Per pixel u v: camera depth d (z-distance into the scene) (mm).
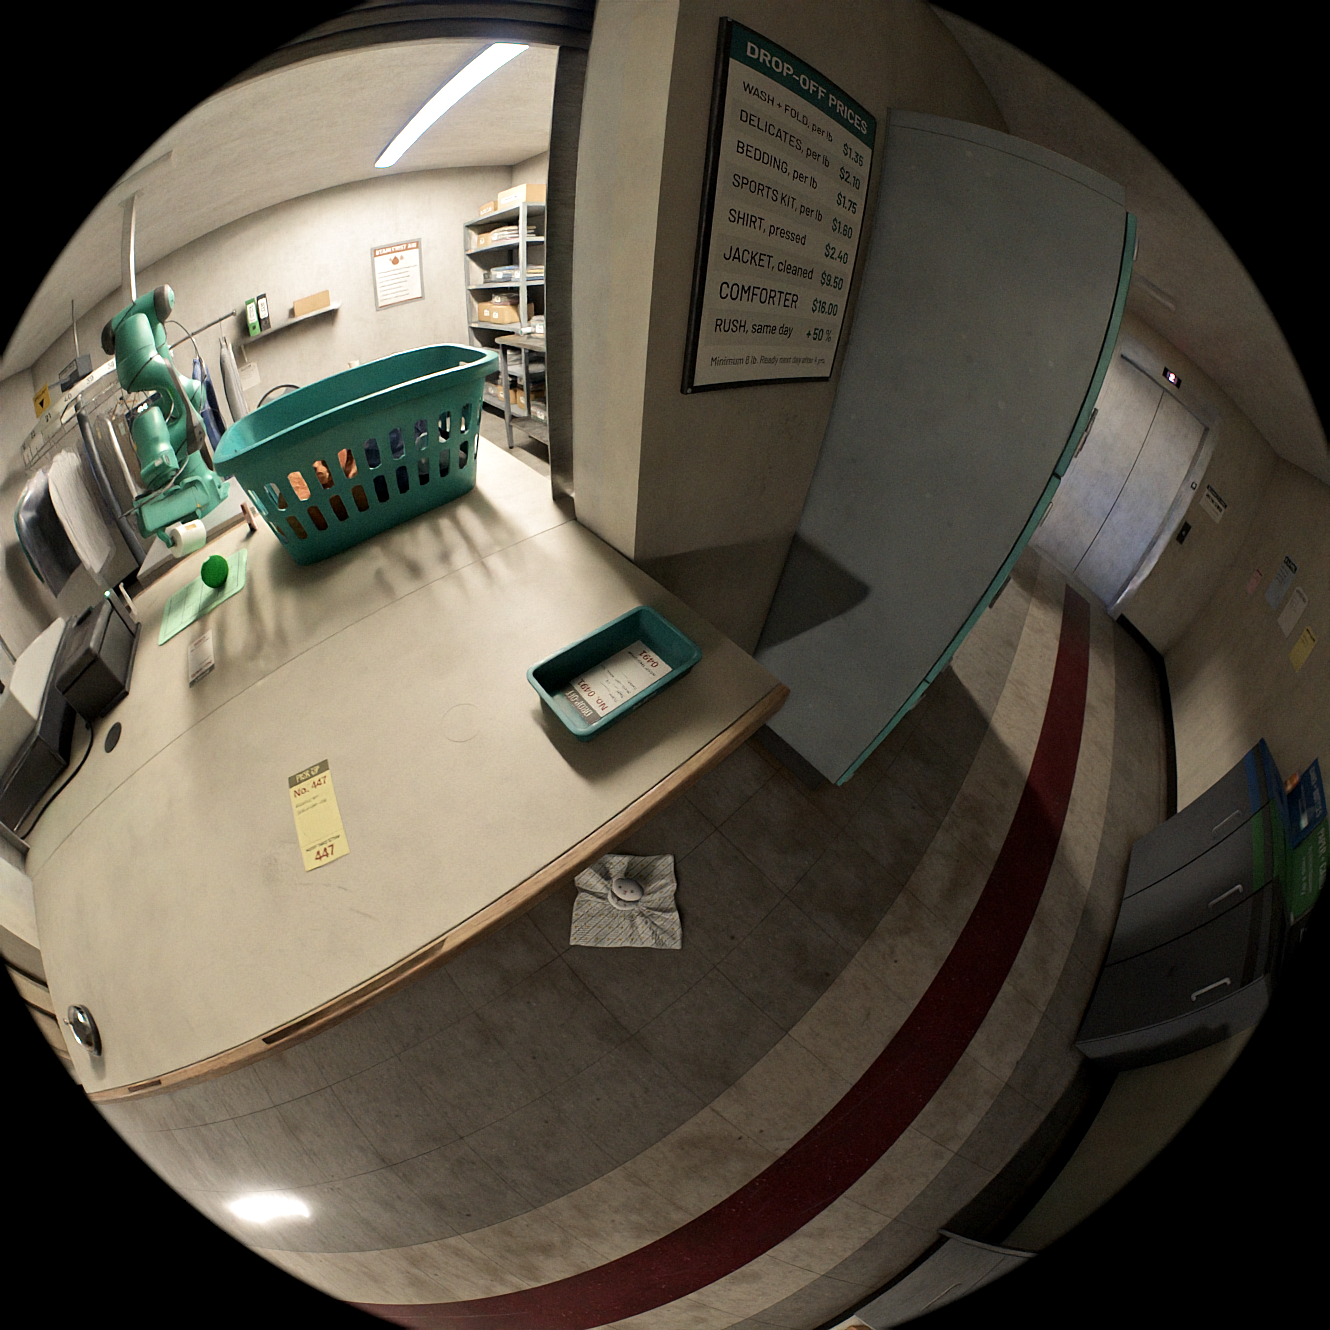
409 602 573
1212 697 1129
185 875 270
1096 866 1117
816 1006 942
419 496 690
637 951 1054
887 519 783
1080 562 2609
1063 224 190
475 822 387
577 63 176
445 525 700
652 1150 649
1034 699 1734
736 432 619
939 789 1413
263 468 437
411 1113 625
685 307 406
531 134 1331
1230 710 887
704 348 453
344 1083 628
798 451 773
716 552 805
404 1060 740
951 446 601
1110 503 2132
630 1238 409
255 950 251
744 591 998
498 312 2647
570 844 384
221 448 417
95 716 338
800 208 353
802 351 565
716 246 350
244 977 227
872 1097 717
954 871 1197
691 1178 581
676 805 1357
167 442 433
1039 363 392
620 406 504
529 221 2302
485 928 324
